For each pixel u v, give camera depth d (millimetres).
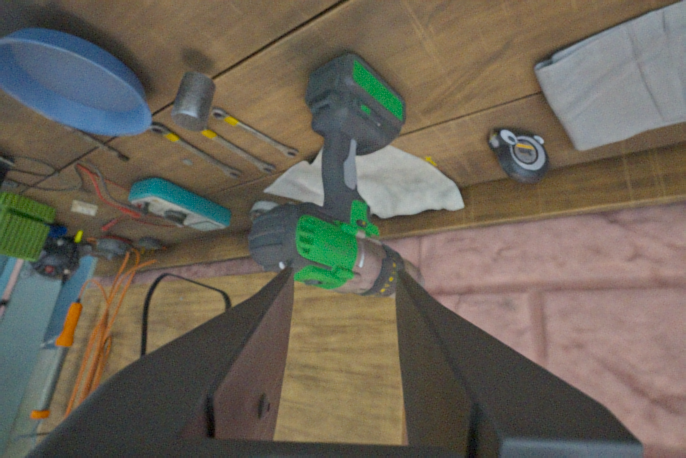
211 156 596
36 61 399
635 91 377
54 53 386
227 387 68
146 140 566
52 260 1107
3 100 500
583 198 506
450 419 71
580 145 457
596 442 53
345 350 632
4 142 611
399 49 363
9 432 1961
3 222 815
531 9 312
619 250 489
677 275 453
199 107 370
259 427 90
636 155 486
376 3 319
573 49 338
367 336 616
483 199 589
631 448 53
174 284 1019
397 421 541
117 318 1147
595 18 315
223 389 66
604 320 474
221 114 476
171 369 68
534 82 389
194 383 64
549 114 434
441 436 76
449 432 72
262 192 712
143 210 691
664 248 465
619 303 471
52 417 1183
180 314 955
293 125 497
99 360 1126
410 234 654
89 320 1259
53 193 813
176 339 78
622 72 355
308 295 721
